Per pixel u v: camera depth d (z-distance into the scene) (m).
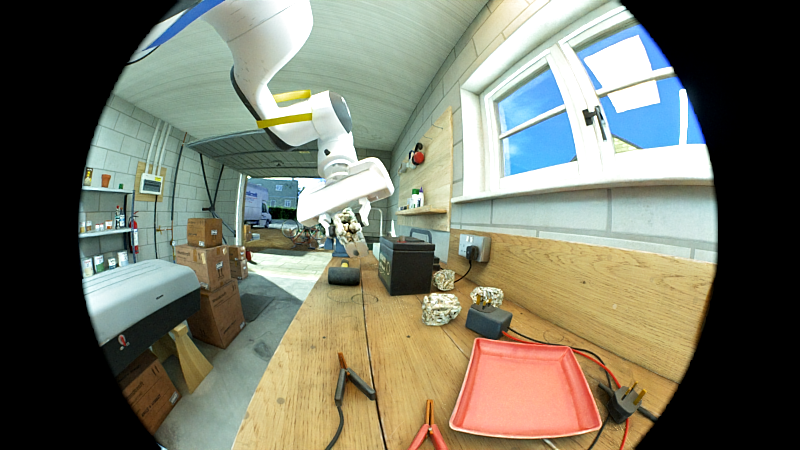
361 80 1.262
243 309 1.475
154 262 0.414
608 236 0.214
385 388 0.178
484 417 0.114
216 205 2.419
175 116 0.742
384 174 0.310
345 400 0.149
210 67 0.498
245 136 1.286
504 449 0.067
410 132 1.886
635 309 0.104
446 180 0.989
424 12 0.522
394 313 0.400
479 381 0.174
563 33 0.183
